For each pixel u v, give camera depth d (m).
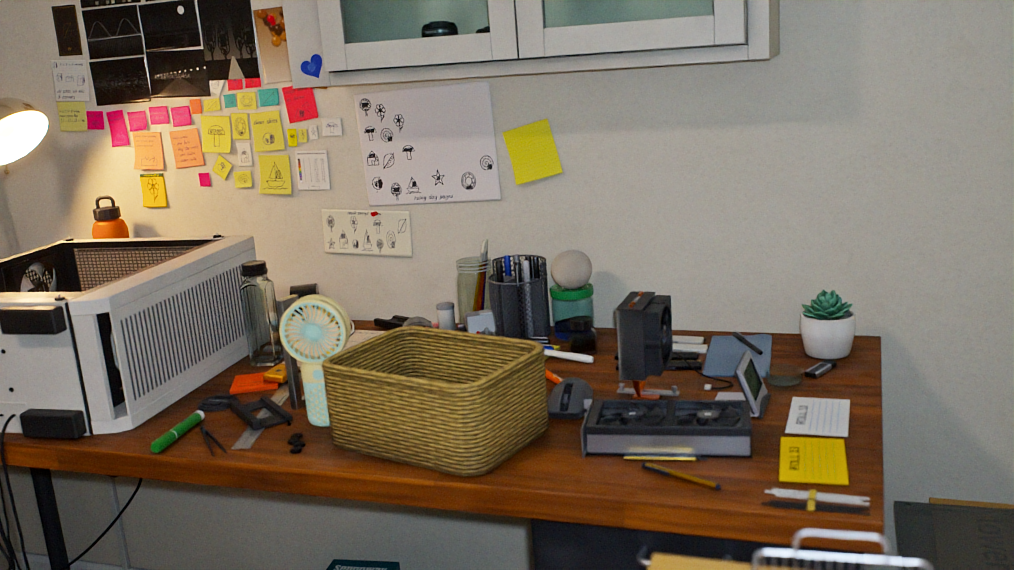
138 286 1.475
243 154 1.965
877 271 1.613
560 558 1.230
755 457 1.209
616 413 1.280
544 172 1.756
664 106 1.660
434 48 1.565
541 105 1.733
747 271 1.685
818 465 1.169
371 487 1.246
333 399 1.308
